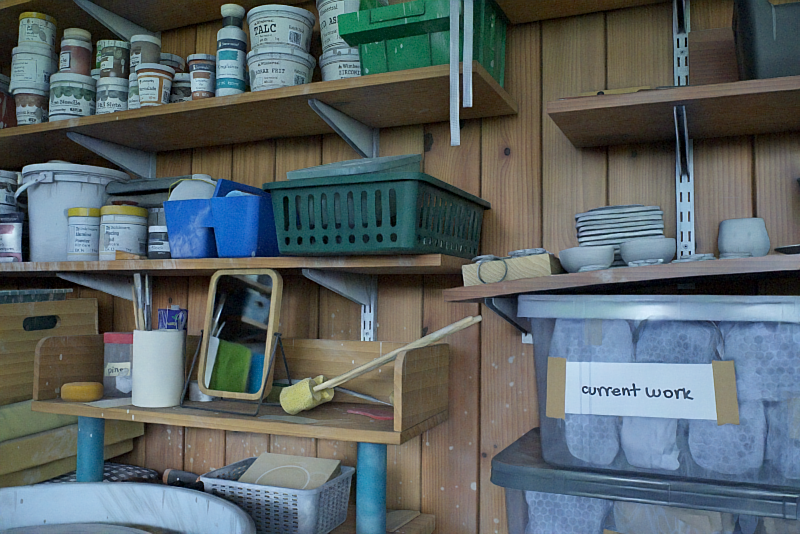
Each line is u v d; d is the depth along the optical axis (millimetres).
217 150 1527
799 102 898
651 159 1149
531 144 1236
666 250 927
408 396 978
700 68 1085
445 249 1069
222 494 1112
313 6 1444
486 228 1262
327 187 1000
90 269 1297
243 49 1229
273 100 1167
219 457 1479
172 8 1469
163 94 1303
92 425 1201
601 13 1196
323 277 1170
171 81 1323
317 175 1024
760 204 1078
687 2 1123
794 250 842
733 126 1026
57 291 1425
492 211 1259
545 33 1236
